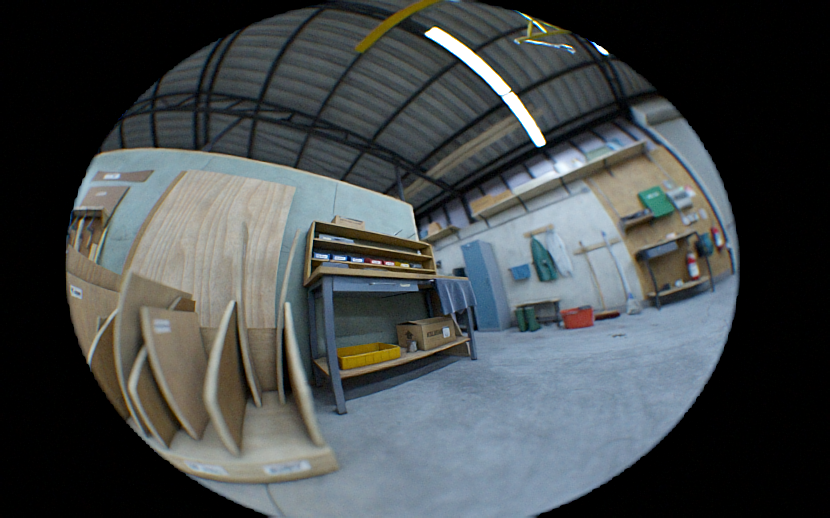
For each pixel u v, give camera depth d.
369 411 0.615
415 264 1.732
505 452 0.247
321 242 1.189
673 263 0.823
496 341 1.745
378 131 2.248
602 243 1.618
